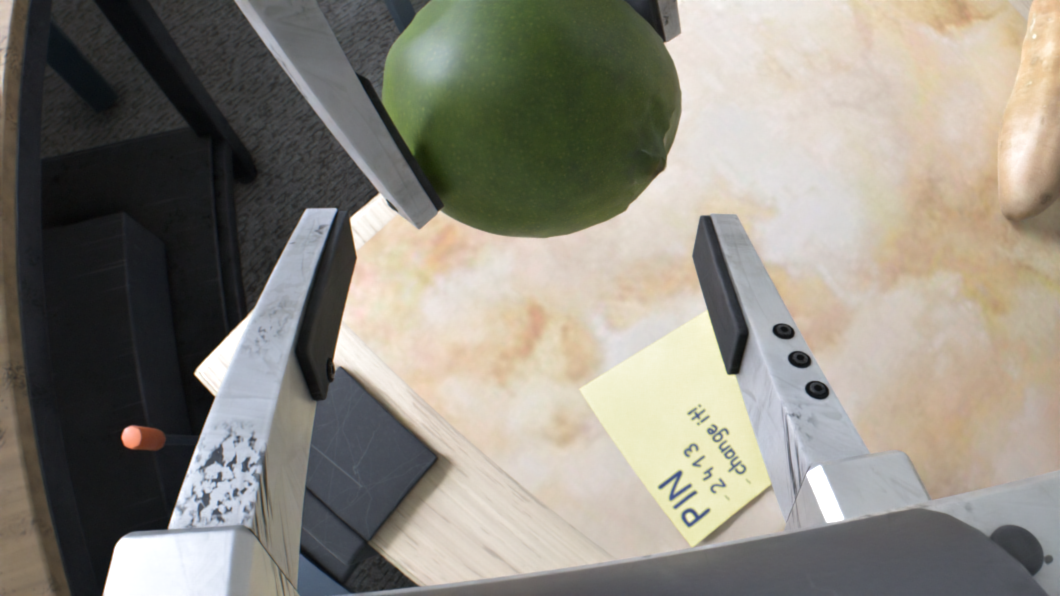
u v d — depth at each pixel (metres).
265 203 0.623
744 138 0.296
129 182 0.426
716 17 0.301
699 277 0.119
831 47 0.339
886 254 0.328
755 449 0.265
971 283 0.356
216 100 0.588
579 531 0.218
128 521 0.333
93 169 0.398
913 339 0.325
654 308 0.255
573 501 0.218
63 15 0.440
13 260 0.175
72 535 0.185
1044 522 0.069
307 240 0.072
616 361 0.240
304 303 0.065
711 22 0.299
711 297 0.112
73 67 0.401
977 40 0.408
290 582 0.051
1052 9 0.406
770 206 0.297
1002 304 0.365
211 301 0.477
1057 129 0.355
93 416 0.328
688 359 0.257
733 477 0.256
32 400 0.178
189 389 0.447
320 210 0.077
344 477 0.169
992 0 0.429
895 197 0.340
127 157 0.426
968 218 0.366
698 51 0.292
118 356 0.353
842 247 0.314
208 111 0.468
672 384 0.251
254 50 0.627
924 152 0.359
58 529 0.176
